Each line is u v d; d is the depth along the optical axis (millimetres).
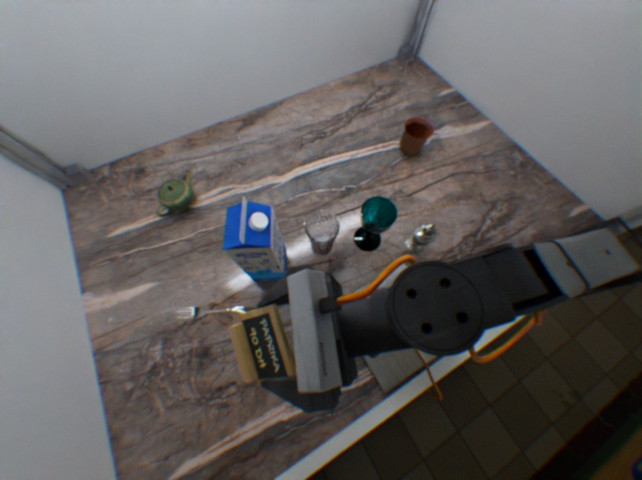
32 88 554
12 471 345
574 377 1230
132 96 660
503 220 711
